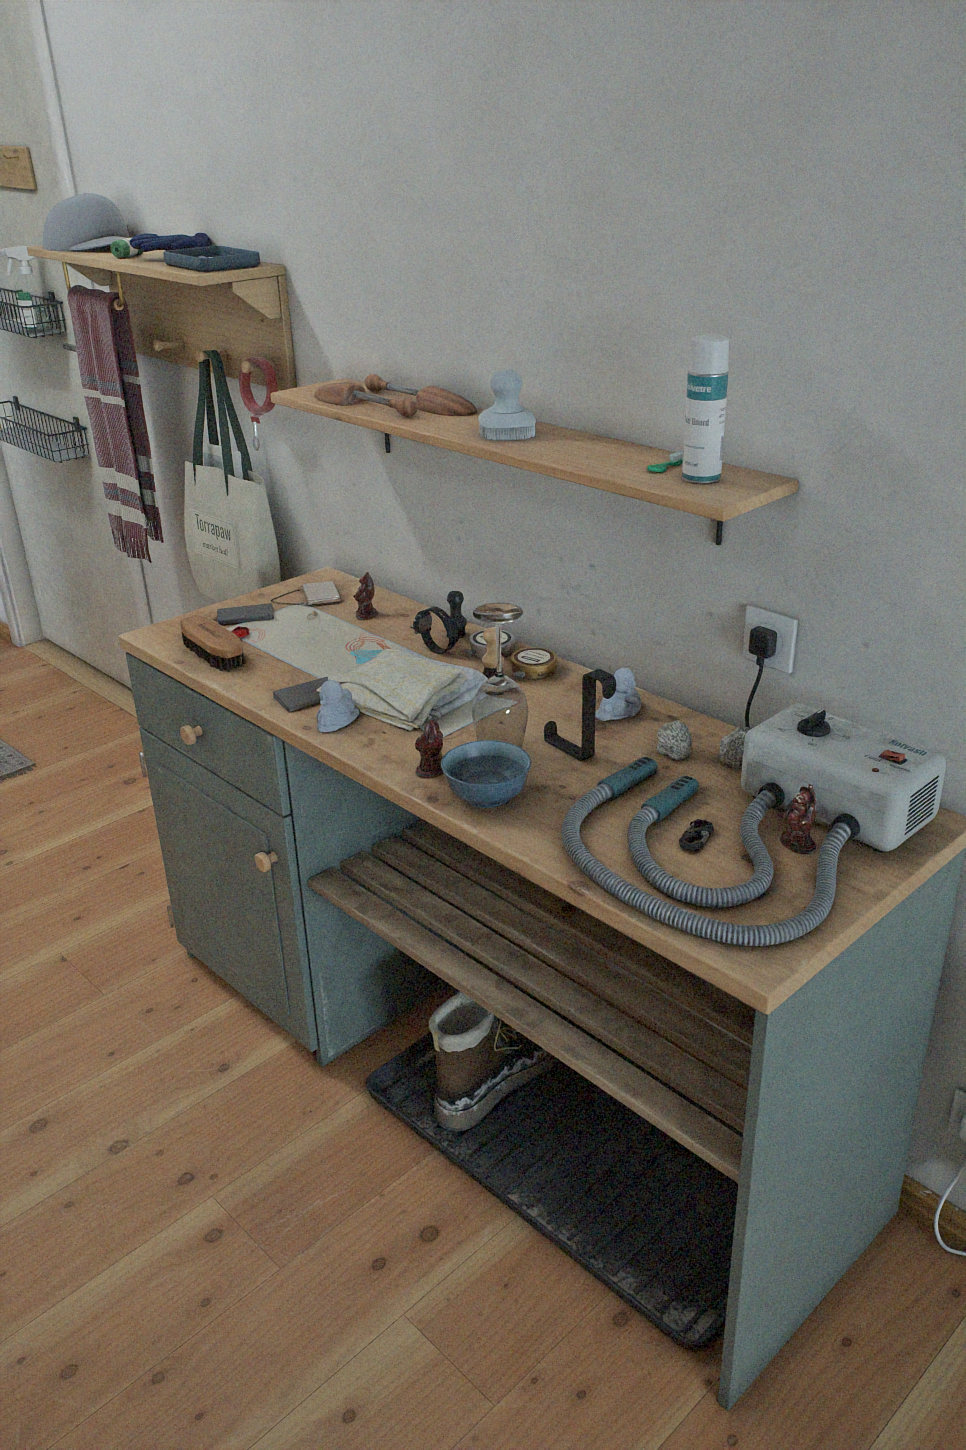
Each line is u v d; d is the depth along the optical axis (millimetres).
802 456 1603
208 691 1995
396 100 1916
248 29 2113
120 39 2397
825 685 1703
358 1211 1947
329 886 2021
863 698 1665
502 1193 1937
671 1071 1628
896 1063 1687
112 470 2760
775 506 1660
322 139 2072
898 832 1485
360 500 2349
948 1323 1758
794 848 1520
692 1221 1911
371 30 1904
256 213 2274
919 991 1657
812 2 1395
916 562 1537
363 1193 1977
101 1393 1694
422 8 1814
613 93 1625
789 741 1561
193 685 2028
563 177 1731
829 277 1491
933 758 1517
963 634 1524
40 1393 1697
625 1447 1609
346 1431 1636
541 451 1770
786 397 1590
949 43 1306
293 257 2239
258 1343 1751
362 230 2077
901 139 1374
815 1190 1616
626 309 1729
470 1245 1885
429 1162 2030
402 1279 1836
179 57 2280
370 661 1950
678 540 1805
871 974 1506
